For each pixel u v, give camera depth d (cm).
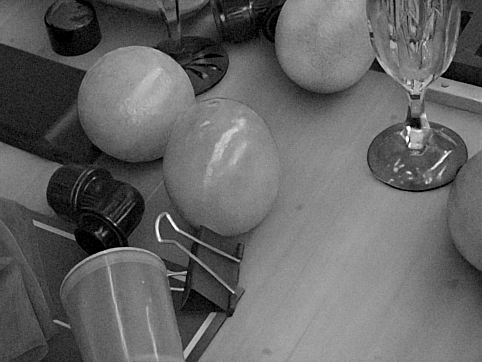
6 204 73.5
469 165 61.2
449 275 65.7
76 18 85.2
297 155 74.8
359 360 62.3
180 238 70.7
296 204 71.5
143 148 72.3
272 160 66.7
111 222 67.2
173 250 70.1
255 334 64.5
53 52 86.6
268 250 69.0
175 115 72.0
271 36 82.6
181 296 67.0
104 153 77.4
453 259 66.6
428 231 68.4
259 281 67.3
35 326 64.8
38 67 82.8
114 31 87.5
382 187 71.6
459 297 64.5
